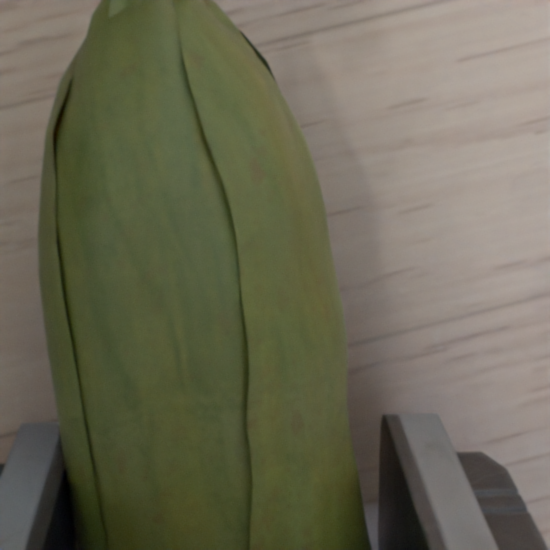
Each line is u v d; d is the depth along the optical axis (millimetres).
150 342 120
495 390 162
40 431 141
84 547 129
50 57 160
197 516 122
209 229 120
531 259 163
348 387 161
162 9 126
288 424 124
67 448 130
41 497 125
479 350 162
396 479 136
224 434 122
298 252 126
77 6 160
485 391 162
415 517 123
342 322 132
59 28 160
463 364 162
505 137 163
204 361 121
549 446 163
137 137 121
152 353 120
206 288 120
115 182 121
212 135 121
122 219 120
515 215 163
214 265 120
